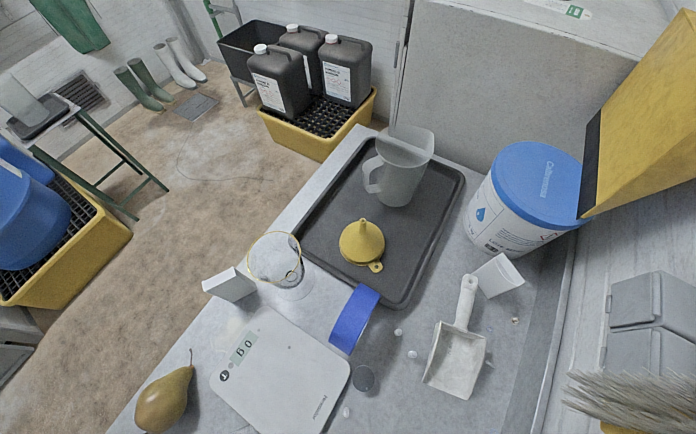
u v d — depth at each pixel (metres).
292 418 0.398
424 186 0.642
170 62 2.157
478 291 0.512
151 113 2.179
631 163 0.277
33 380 1.137
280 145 1.919
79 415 1.070
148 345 1.234
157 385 0.385
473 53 0.480
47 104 1.134
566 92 0.442
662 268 0.277
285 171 1.788
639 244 0.328
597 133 0.394
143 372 1.171
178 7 2.160
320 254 0.556
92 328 1.274
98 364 1.186
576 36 0.383
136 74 2.008
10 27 1.327
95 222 1.284
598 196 0.319
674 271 0.260
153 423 0.355
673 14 0.437
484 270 0.478
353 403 0.422
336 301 0.509
